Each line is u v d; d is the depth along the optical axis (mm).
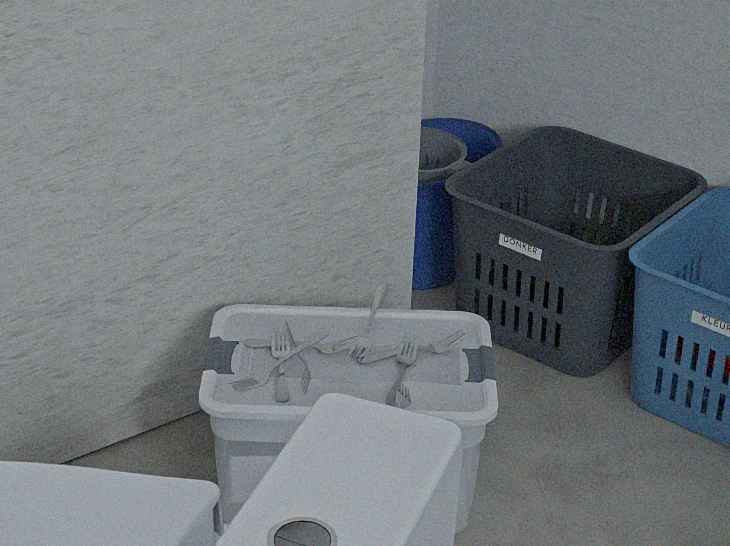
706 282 2776
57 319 2278
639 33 2747
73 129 2142
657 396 2566
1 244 2155
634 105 2816
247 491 2255
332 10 2335
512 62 2962
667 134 2795
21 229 2165
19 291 2212
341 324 2379
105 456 2447
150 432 2507
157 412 2493
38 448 2370
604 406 2613
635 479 2437
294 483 1468
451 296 2918
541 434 2536
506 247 2638
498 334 2754
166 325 2418
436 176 2802
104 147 2189
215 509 1672
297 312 2398
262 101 2331
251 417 2161
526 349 2724
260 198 2419
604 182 2886
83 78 2114
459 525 2324
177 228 2342
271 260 2496
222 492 2376
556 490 2406
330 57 2376
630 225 2881
